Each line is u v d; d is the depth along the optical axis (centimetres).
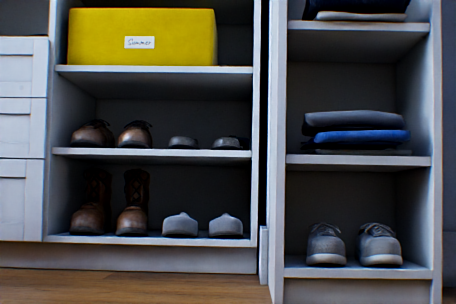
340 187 165.4
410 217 149.8
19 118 188.1
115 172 242.5
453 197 167.7
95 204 199.3
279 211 132.0
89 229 189.8
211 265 189.5
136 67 190.8
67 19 203.6
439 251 130.6
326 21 135.7
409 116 152.4
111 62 192.7
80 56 193.1
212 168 241.6
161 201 241.3
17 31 247.1
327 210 165.1
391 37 140.7
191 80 203.2
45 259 190.9
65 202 205.4
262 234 166.6
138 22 193.3
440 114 132.4
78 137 190.7
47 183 187.8
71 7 207.8
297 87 167.4
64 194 204.1
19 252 191.2
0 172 186.4
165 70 190.5
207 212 240.6
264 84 239.9
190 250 189.9
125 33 193.2
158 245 190.3
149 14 193.4
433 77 132.9
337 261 132.5
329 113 133.7
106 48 193.0
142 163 234.3
